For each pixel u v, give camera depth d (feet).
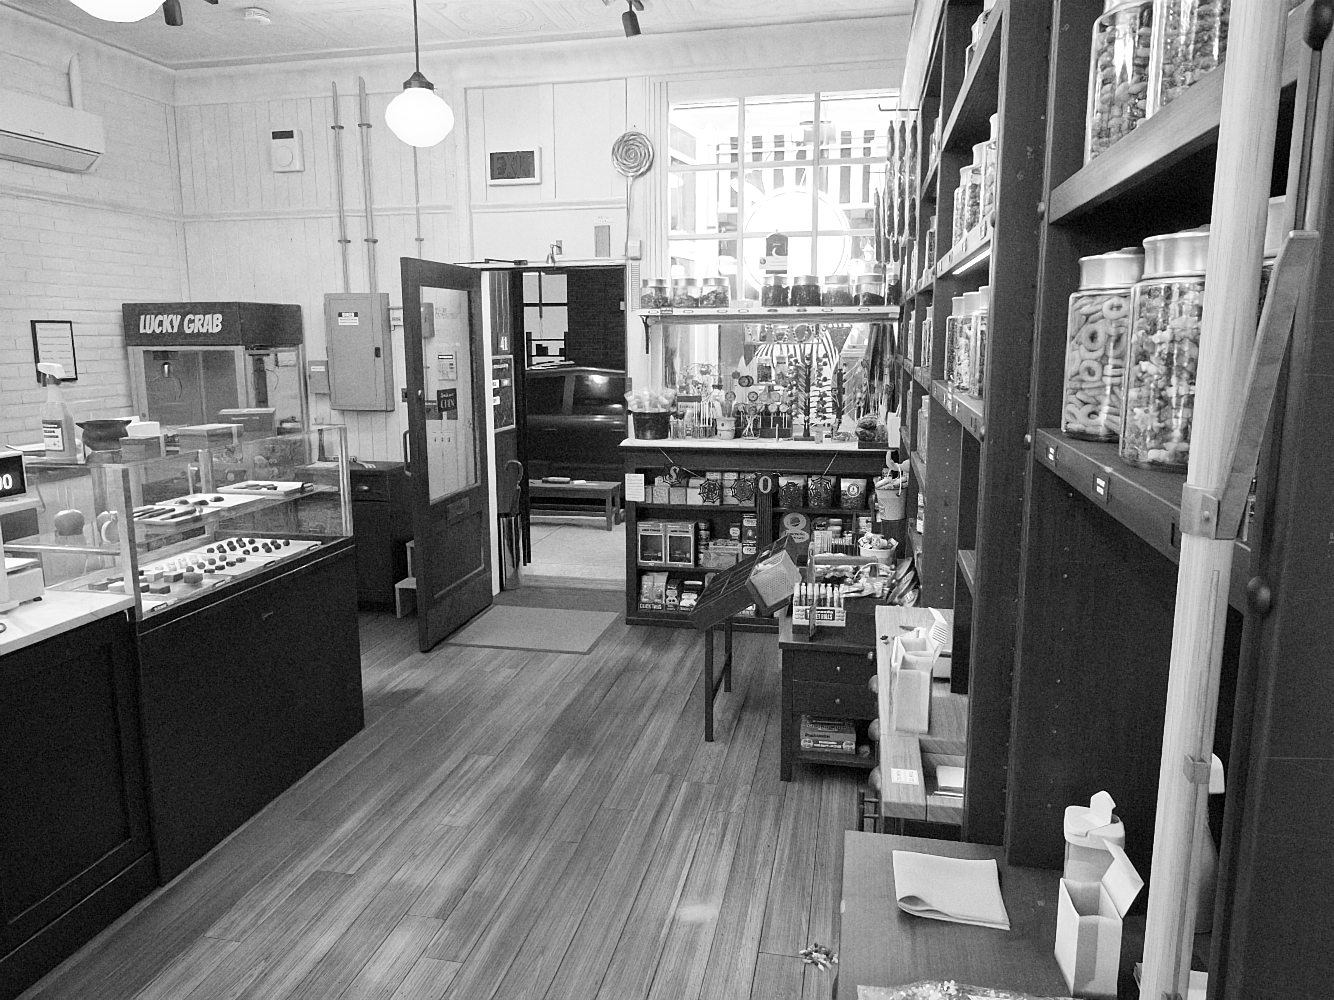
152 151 18.434
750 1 14.689
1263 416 1.505
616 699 14.155
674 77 16.759
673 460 16.993
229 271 19.258
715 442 16.794
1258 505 1.708
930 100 10.347
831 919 8.829
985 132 7.177
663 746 12.539
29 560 8.744
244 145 18.738
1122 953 3.704
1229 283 1.590
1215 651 1.698
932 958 3.682
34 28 15.334
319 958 8.324
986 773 4.521
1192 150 2.271
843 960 3.673
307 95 18.231
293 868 9.730
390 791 11.354
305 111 18.348
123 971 8.170
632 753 12.337
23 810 7.935
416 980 8.032
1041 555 4.067
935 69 9.253
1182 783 1.749
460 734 12.956
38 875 8.100
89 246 16.993
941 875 4.201
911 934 3.829
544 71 17.137
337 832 10.428
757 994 7.837
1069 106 3.764
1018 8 3.965
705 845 10.116
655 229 17.246
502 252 18.109
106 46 16.629
